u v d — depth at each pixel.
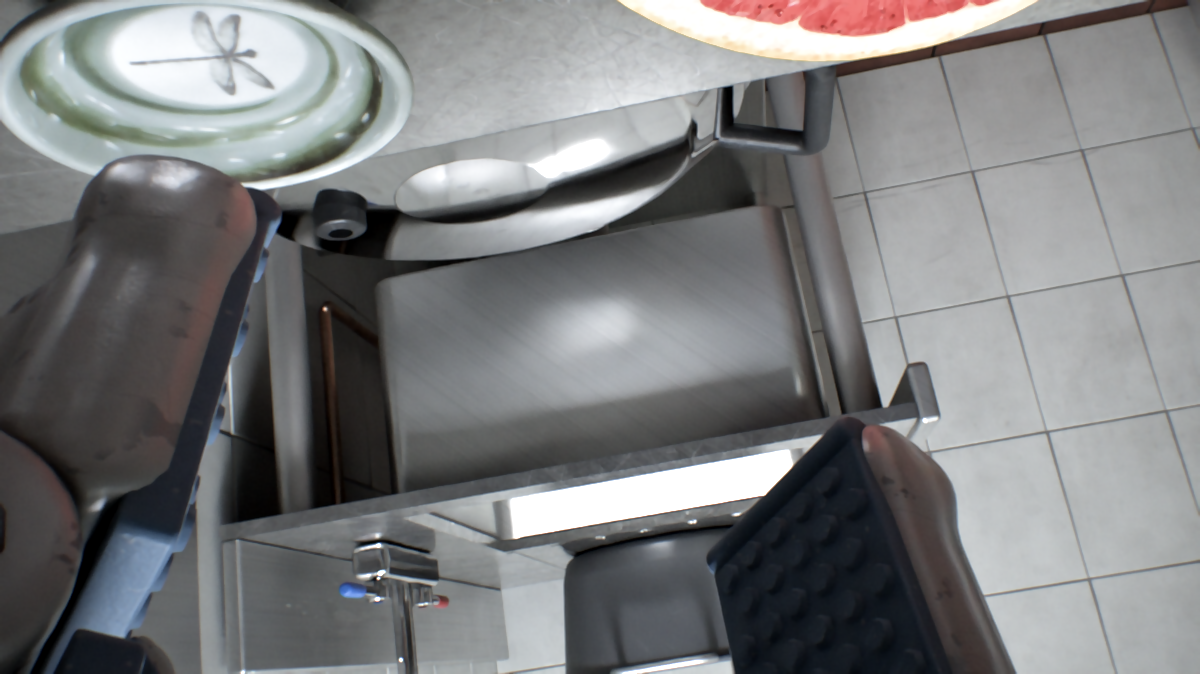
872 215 2.119
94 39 0.263
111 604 0.065
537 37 0.308
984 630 0.095
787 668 0.103
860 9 0.203
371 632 1.316
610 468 0.999
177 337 0.071
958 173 2.123
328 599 1.207
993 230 2.077
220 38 0.272
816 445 0.110
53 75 0.269
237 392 1.144
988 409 1.979
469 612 1.757
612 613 1.501
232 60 0.281
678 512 1.443
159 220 0.077
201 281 0.076
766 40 0.210
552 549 1.514
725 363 1.052
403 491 1.060
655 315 1.076
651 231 1.103
